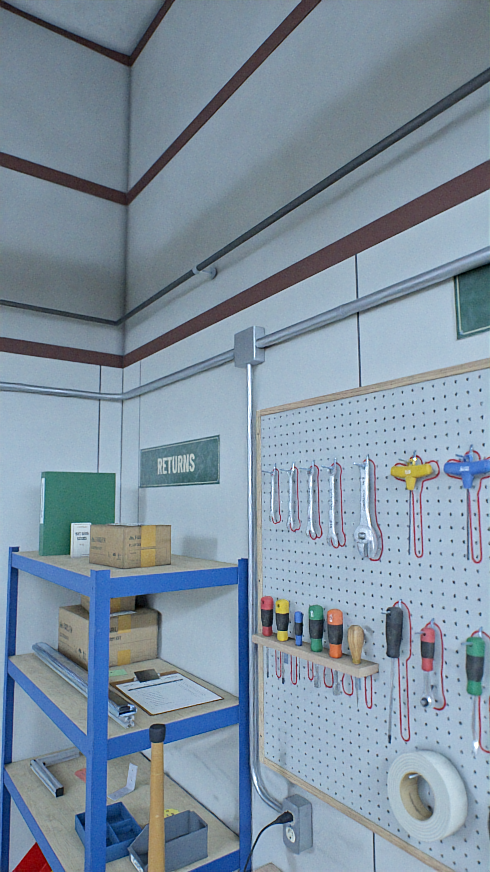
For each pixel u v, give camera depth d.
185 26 2.196
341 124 1.414
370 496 1.218
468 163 1.103
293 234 1.547
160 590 1.435
